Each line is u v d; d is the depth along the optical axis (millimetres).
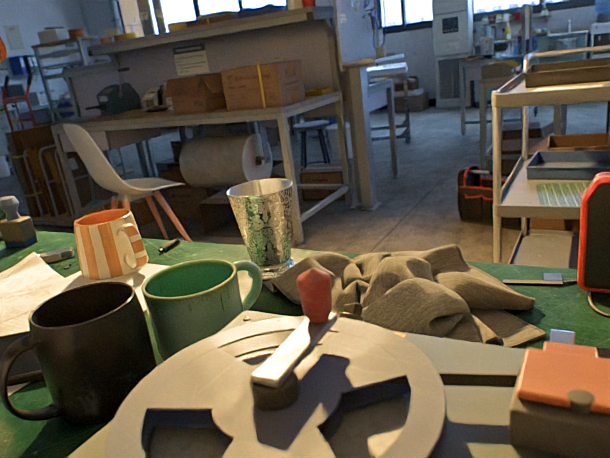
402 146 5517
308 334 309
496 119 1619
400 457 232
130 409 290
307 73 3443
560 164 2148
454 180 4015
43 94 9700
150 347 466
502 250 2663
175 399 294
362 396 294
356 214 3529
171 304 463
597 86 1608
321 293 310
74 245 926
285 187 695
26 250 934
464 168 3073
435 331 458
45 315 459
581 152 2125
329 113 3892
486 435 267
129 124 3341
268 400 272
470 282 516
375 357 308
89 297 487
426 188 3906
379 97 3981
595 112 5961
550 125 4051
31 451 417
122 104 3973
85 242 739
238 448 251
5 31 9472
